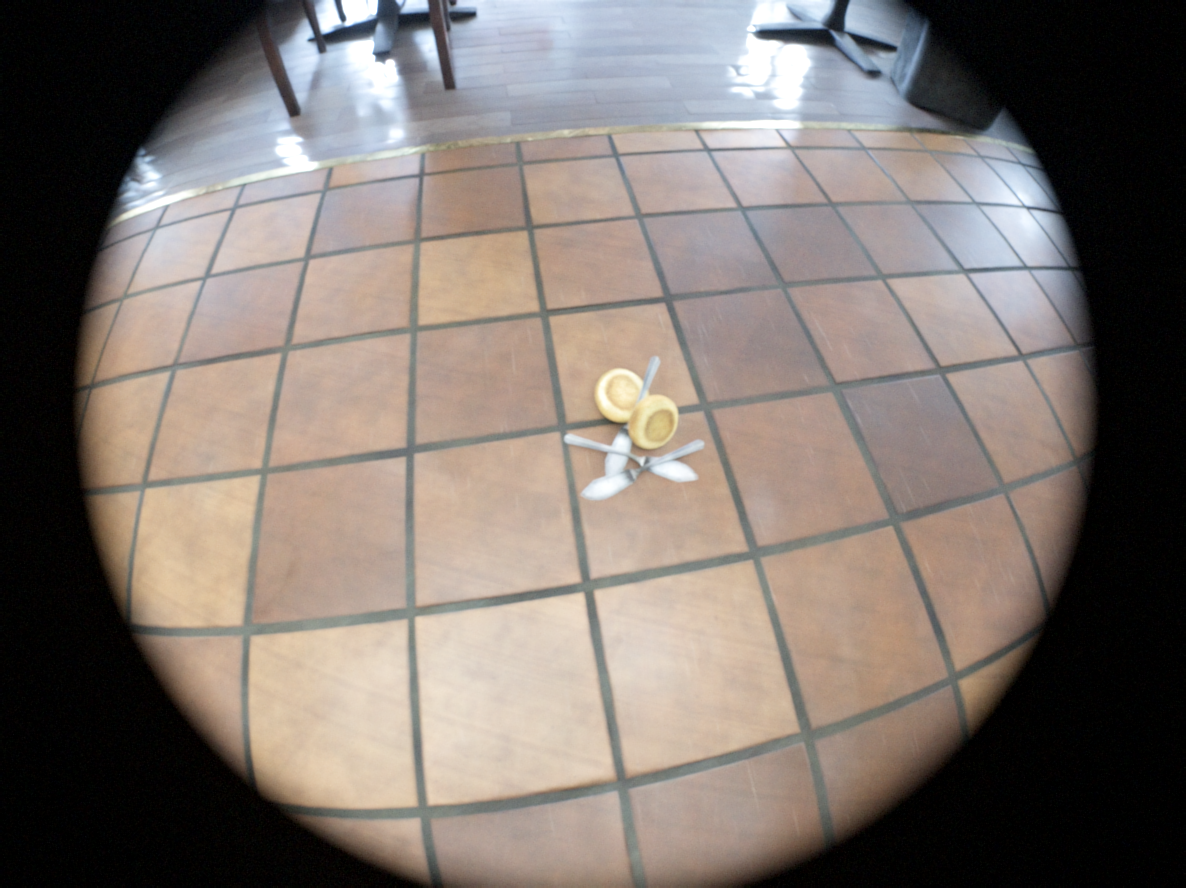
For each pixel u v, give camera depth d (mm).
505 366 646
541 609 489
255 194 850
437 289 716
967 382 649
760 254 770
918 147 992
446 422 600
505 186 851
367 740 417
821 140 972
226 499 538
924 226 835
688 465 575
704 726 432
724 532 533
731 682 453
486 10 1352
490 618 483
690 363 655
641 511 544
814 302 718
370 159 897
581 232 787
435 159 897
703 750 421
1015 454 587
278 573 497
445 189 845
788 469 575
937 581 502
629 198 840
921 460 582
